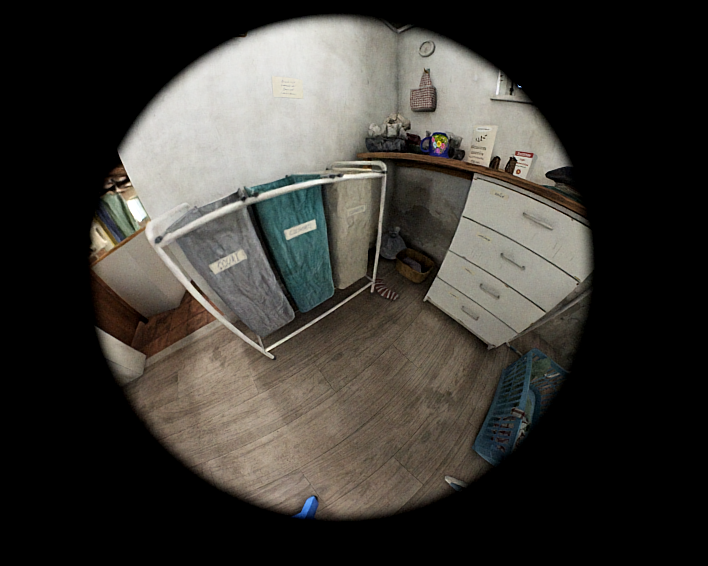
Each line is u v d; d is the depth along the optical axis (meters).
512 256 0.357
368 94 0.546
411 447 0.315
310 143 0.588
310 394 0.539
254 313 0.490
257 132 0.421
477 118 0.398
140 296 0.645
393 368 0.614
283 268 0.494
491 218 0.385
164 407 0.308
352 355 0.689
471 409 0.365
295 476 0.242
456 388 0.467
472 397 0.406
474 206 0.424
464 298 0.622
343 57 0.335
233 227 0.311
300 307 0.654
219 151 0.374
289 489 0.194
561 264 0.192
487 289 0.495
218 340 0.724
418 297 0.939
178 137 0.238
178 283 0.987
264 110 0.375
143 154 0.176
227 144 0.378
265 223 0.376
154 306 0.769
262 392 0.527
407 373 0.583
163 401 0.330
